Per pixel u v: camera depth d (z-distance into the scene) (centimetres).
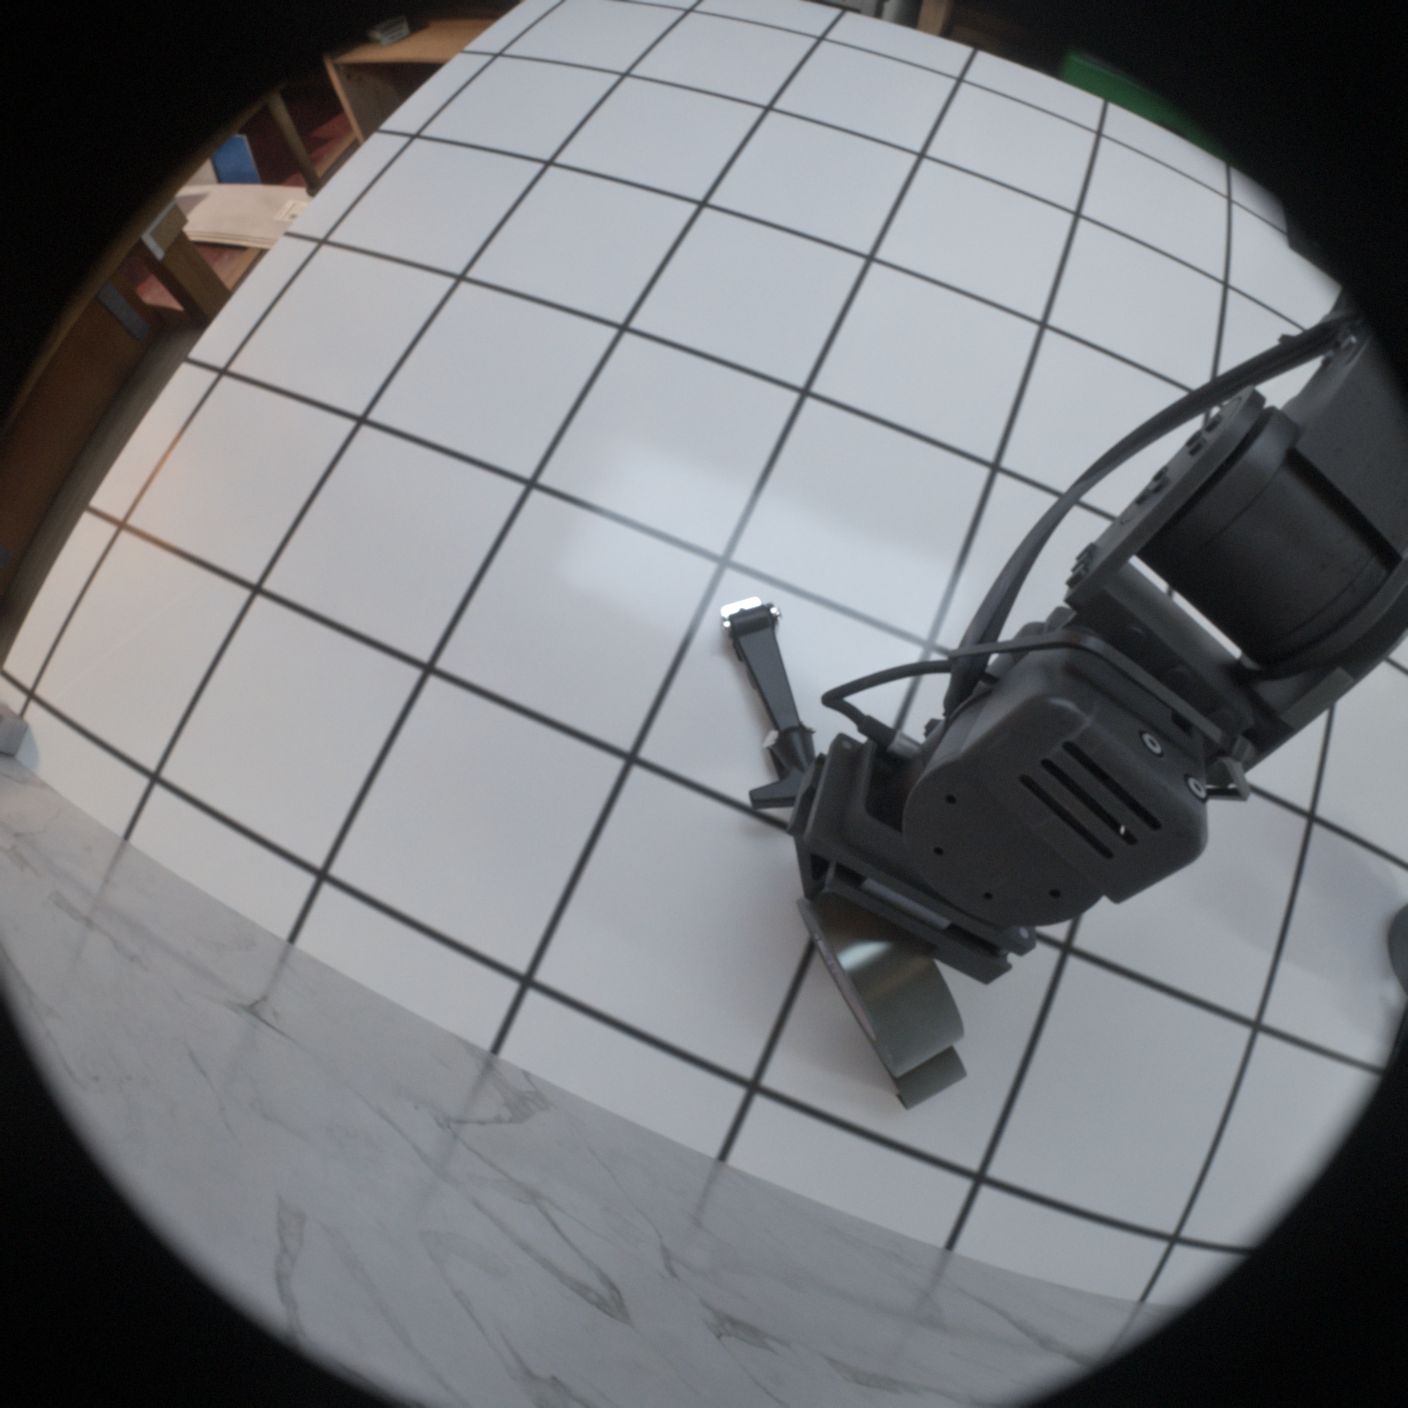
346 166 51.8
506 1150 27.5
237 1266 14.3
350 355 47.0
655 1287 22.3
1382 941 37.8
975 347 47.0
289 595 42.9
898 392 46.1
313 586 43.0
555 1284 20.2
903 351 46.9
